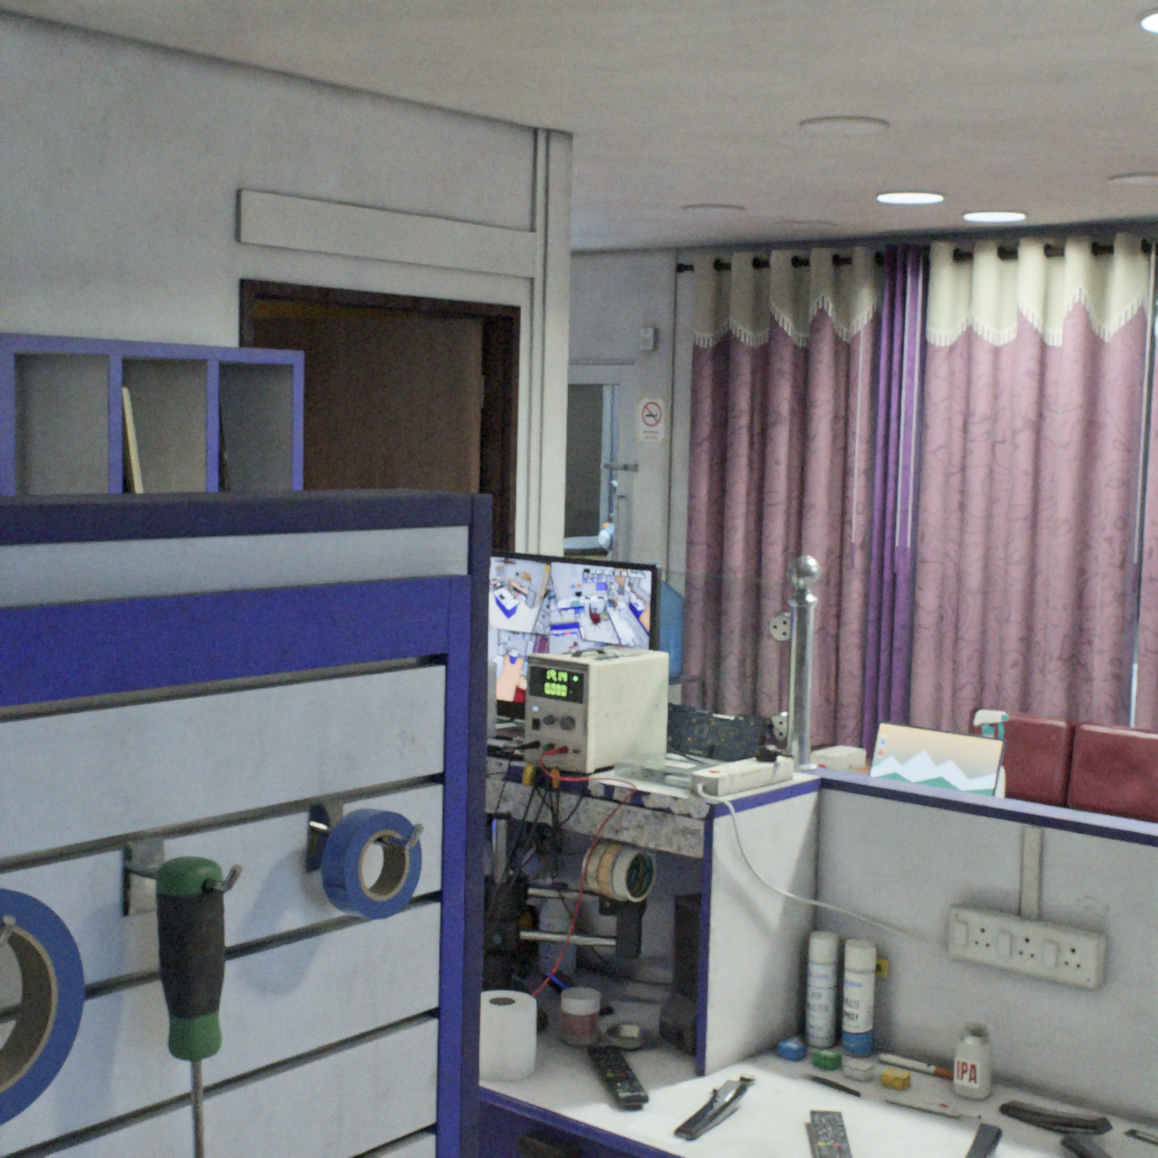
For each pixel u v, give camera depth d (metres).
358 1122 1.100
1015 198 6.105
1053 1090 2.880
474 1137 1.211
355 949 1.086
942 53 3.773
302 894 1.048
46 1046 0.854
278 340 5.210
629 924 3.058
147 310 3.941
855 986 3.016
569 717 3.064
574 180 5.916
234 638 0.991
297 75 4.207
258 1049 1.032
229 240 4.100
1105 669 6.741
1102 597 6.735
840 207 6.468
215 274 4.076
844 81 4.102
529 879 3.479
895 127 4.714
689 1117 2.703
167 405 3.795
